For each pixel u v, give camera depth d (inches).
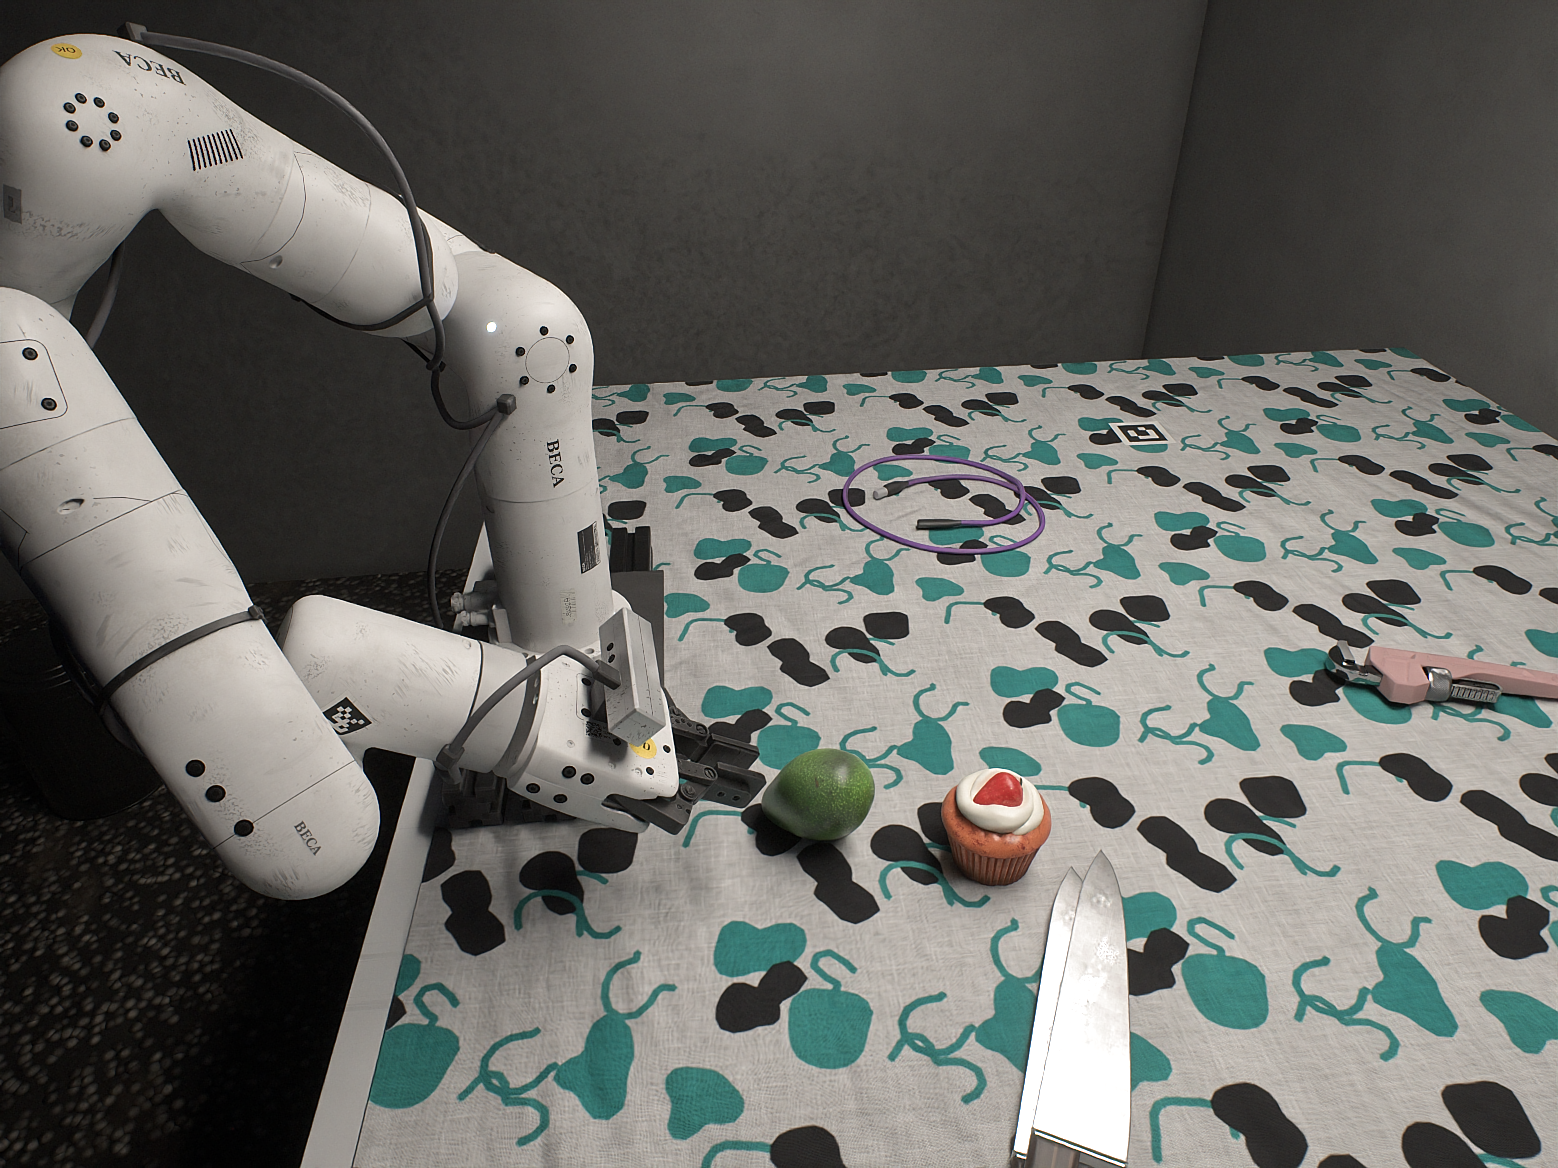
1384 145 67.40
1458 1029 24.74
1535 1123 22.80
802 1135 22.90
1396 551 42.68
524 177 89.31
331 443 100.80
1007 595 40.45
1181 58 89.66
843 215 94.02
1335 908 27.77
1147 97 91.15
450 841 30.28
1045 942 27.03
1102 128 92.21
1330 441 51.29
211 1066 63.07
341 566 108.44
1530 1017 24.96
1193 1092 23.57
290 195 23.57
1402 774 31.93
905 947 26.98
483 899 28.49
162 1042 64.45
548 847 30.03
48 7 78.77
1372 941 26.87
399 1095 23.81
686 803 25.65
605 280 94.96
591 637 34.39
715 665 37.05
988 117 90.67
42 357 18.90
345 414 99.33
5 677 74.61
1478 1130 22.70
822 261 96.14
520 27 83.01
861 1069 24.18
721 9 83.85
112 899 73.88
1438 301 63.70
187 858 77.00
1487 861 29.01
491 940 27.36
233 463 100.84
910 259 96.93
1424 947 26.68
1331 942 26.87
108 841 78.52
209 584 20.07
